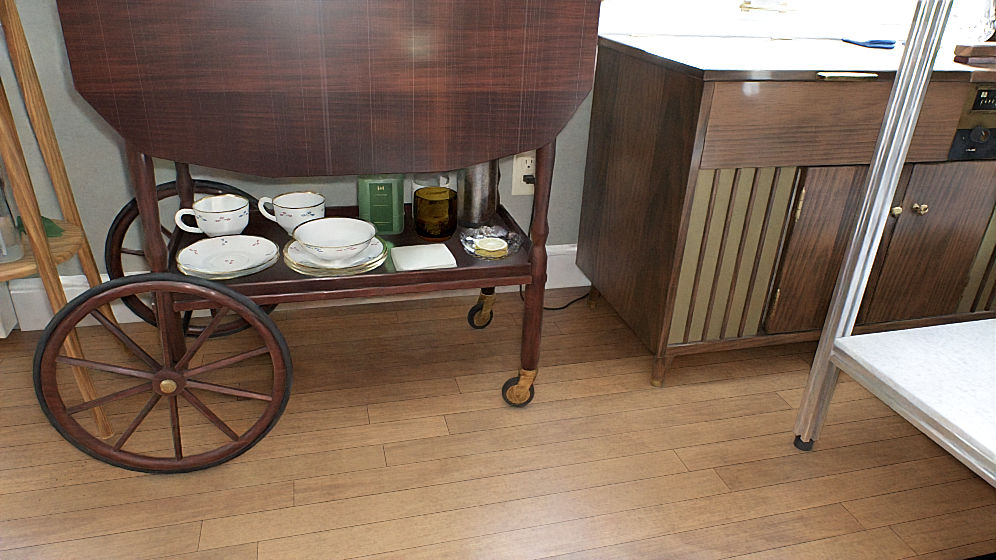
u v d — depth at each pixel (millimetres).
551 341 1464
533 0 892
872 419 1265
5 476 1030
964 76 1152
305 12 828
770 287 1277
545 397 1279
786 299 1274
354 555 928
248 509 994
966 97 1187
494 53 908
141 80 813
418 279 1072
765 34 1497
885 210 988
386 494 1034
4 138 915
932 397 934
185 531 952
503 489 1056
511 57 916
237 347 1384
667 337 1237
